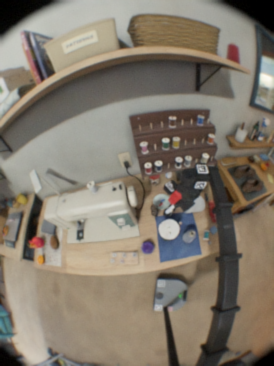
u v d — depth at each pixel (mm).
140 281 1021
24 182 663
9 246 491
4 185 608
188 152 530
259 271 705
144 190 736
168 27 80
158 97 417
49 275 1090
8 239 496
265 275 629
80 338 547
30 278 1030
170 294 785
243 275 773
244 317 416
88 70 218
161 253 525
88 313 809
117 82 340
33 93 155
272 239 841
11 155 446
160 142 529
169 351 159
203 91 380
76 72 176
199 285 879
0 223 553
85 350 410
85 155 626
